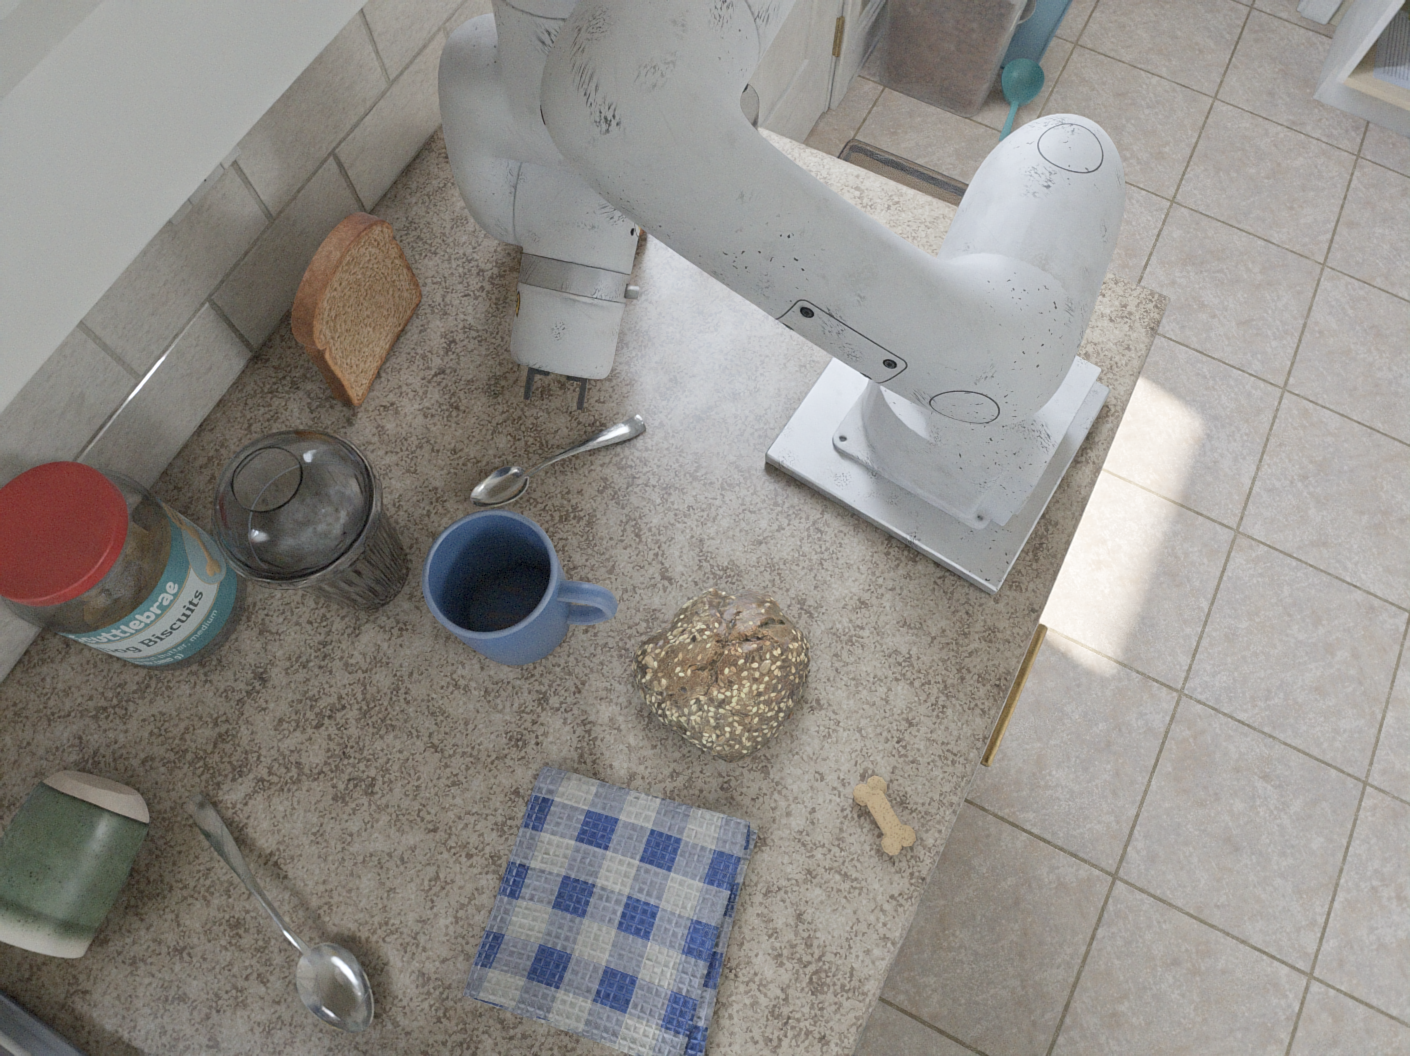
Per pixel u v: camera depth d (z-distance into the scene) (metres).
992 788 1.506
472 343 0.745
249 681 0.649
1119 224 0.453
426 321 0.753
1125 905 1.440
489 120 0.539
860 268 0.387
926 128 1.993
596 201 0.619
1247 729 1.537
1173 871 1.458
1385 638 1.591
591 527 0.689
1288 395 1.761
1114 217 0.445
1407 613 1.606
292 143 0.673
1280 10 2.129
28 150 0.187
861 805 0.619
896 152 1.969
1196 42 2.088
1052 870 1.460
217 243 0.652
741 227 0.386
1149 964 1.410
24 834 0.539
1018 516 0.677
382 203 0.796
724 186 0.375
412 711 0.641
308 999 0.570
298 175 0.694
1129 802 1.496
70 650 0.656
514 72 0.509
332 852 0.608
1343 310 1.830
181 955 0.585
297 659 0.654
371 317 0.697
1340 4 2.068
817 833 0.612
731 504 0.695
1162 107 2.017
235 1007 0.574
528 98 0.518
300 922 0.593
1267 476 1.701
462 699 0.644
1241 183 1.943
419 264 0.773
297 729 0.637
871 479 0.688
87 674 0.650
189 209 0.610
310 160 0.698
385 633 0.661
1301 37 2.098
